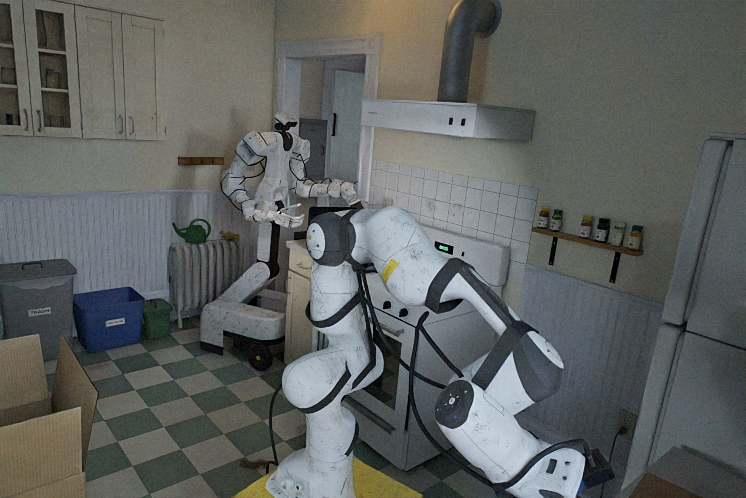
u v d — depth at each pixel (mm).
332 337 1178
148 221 3879
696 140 2032
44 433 1285
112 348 3605
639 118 2179
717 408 1344
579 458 702
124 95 3294
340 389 1118
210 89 3942
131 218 3796
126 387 3147
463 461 2718
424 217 3143
